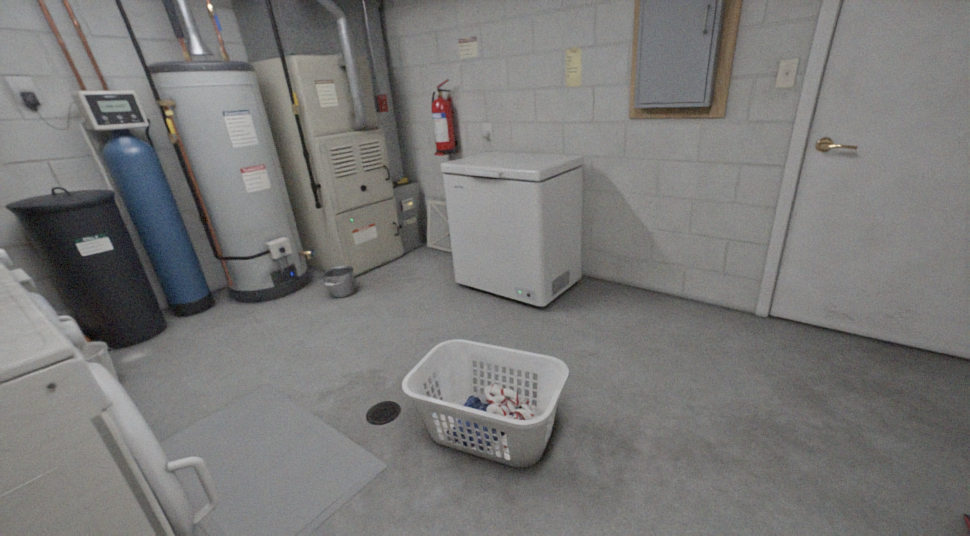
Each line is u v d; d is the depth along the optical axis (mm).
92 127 2355
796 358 2016
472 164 2531
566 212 2533
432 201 3617
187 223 2961
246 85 2589
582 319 2468
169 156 2814
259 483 1558
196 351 2428
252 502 1488
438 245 3662
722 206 2297
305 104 2745
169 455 1716
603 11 2315
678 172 2373
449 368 1867
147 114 2695
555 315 2530
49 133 2406
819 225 2071
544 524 1349
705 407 1765
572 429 1705
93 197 2278
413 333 2452
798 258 2173
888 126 1815
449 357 1860
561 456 1587
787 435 1608
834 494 1387
